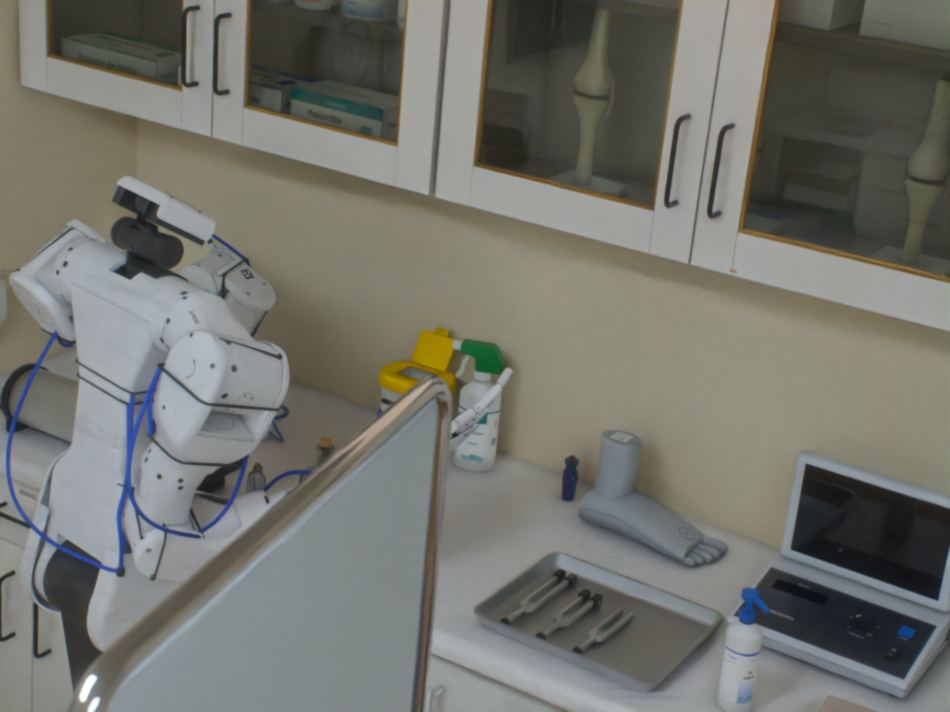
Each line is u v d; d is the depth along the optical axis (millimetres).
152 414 2391
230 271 2929
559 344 2970
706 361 2819
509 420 3075
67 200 3268
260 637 1199
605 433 2806
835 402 2713
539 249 2939
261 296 2931
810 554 2634
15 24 3044
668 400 2880
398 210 3082
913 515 2523
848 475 2564
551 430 3030
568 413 3000
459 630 2495
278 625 1226
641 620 2569
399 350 3171
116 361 2346
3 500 2996
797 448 2772
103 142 3309
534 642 2457
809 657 2480
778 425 2779
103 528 2406
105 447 2384
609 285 2881
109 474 2383
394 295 3141
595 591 2640
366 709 1459
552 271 2936
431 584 1544
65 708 3059
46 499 2514
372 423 1340
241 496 2403
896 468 2687
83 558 2396
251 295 2917
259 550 1145
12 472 2899
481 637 2482
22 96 3101
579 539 2803
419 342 3075
